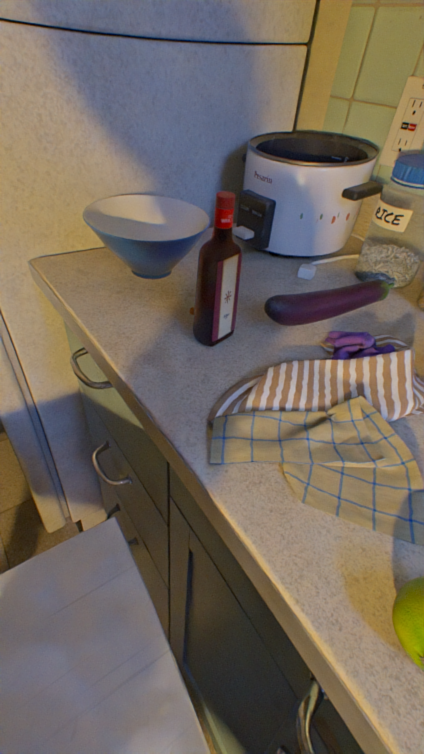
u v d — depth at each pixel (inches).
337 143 29.66
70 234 27.35
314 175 24.48
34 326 29.62
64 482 41.53
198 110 27.82
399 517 13.43
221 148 30.22
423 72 27.07
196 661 31.65
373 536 12.95
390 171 30.17
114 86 24.41
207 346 20.19
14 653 11.24
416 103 27.54
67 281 24.20
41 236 26.44
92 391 30.05
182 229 26.37
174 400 17.01
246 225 27.64
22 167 23.95
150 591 38.10
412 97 27.64
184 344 20.19
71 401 35.68
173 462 15.74
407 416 17.22
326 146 30.13
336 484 14.20
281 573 11.85
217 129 29.28
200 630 27.50
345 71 30.91
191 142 28.67
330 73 31.98
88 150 25.30
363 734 10.27
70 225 27.03
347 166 24.62
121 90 24.70
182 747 10.11
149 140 26.99
